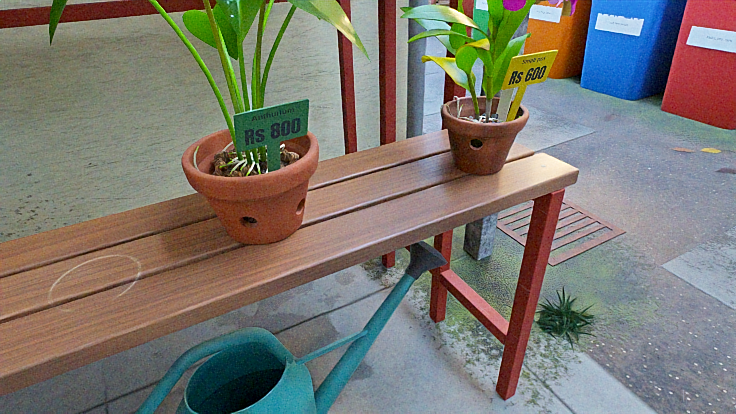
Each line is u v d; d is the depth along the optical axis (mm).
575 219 1218
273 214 398
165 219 468
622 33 1963
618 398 754
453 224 467
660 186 1364
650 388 769
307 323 921
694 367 803
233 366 657
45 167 884
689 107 1815
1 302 365
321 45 1047
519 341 676
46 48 798
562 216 1233
